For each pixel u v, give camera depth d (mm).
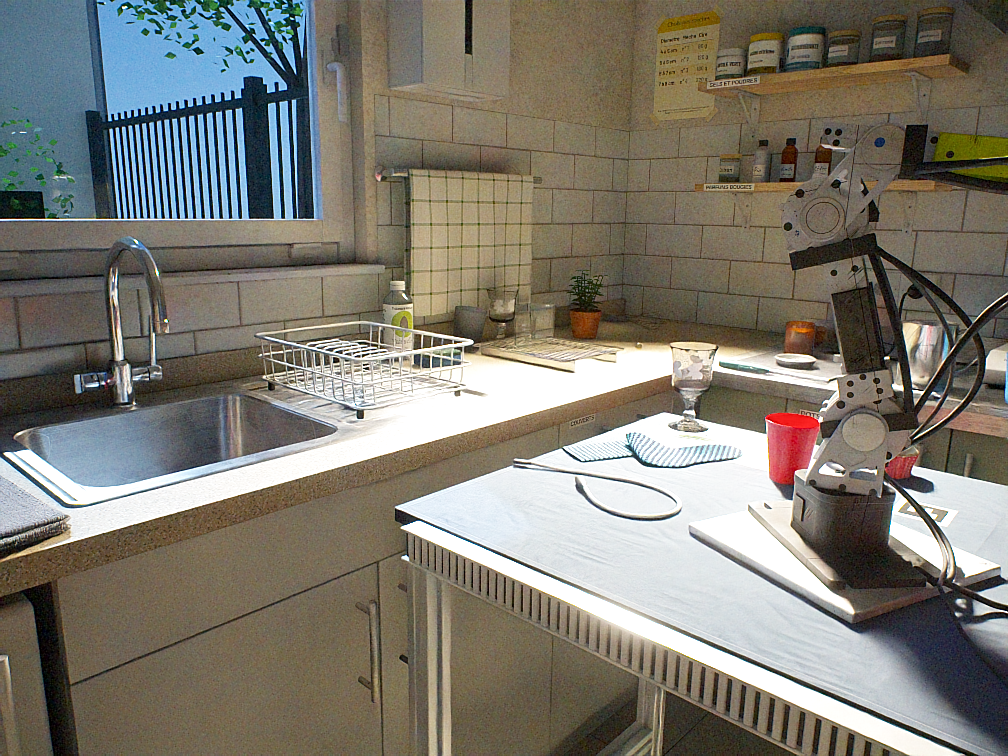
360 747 1208
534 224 2195
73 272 1371
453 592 1310
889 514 820
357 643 1167
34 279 1330
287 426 1338
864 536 822
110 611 879
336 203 1718
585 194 2343
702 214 2331
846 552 822
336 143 1693
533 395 1465
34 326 1297
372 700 1157
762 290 2238
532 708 1544
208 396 1416
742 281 2276
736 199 2161
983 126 1801
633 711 1936
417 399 1350
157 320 1173
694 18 2255
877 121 1957
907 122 1910
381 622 1197
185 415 1383
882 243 1993
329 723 1152
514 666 1476
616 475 1114
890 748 559
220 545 969
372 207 1772
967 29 1796
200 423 1406
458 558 866
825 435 819
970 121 1818
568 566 828
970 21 1790
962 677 638
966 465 1389
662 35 2334
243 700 1032
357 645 1168
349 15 1694
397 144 1791
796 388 1600
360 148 1740
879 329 819
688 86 2301
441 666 1029
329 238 1720
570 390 1509
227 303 1546
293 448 1118
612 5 2295
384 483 1155
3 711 757
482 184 1906
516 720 1510
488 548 873
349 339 1763
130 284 1375
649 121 2411
